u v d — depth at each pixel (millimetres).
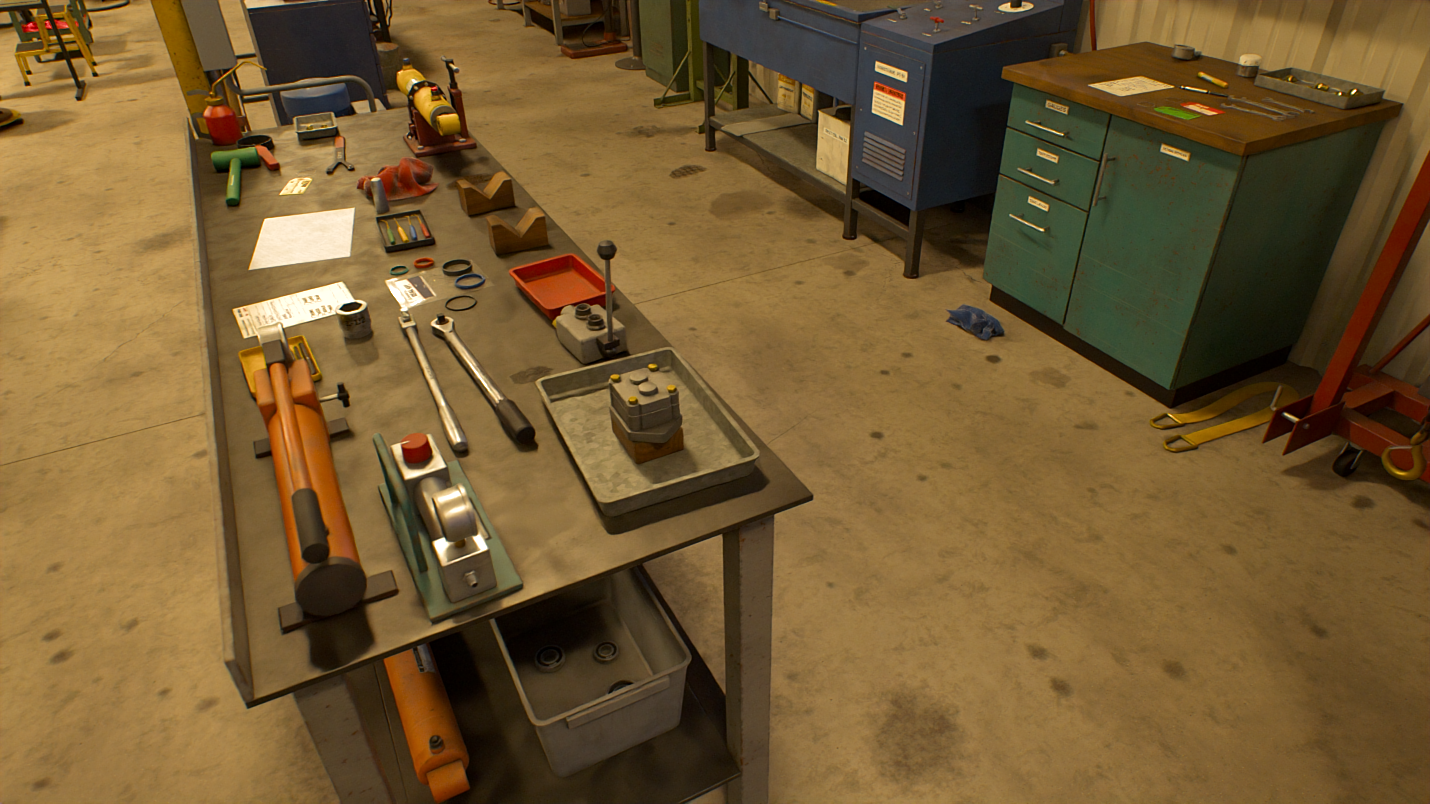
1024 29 3347
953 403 2976
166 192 4765
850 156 3870
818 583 2320
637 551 1203
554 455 1382
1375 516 2478
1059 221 3055
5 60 7349
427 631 1097
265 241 2079
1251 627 2166
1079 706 1994
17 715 2041
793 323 3444
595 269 1916
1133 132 2700
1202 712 1973
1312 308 3020
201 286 1737
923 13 3510
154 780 1897
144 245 4199
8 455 2862
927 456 2745
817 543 2442
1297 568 2323
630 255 3983
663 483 1257
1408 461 2442
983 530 2469
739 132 4728
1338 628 2157
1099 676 2059
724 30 4515
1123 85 2818
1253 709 1977
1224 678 2046
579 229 4233
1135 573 2322
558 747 1585
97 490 2705
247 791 1871
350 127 2785
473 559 1103
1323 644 2119
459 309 1775
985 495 2589
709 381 3122
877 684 2055
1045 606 2237
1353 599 2232
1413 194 2239
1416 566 2319
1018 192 3188
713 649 2150
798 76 4028
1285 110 2575
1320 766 1860
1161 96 2716
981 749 1911
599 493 1243
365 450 1404
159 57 7307
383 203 2195
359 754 1192
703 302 3602
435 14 8480
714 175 4780
